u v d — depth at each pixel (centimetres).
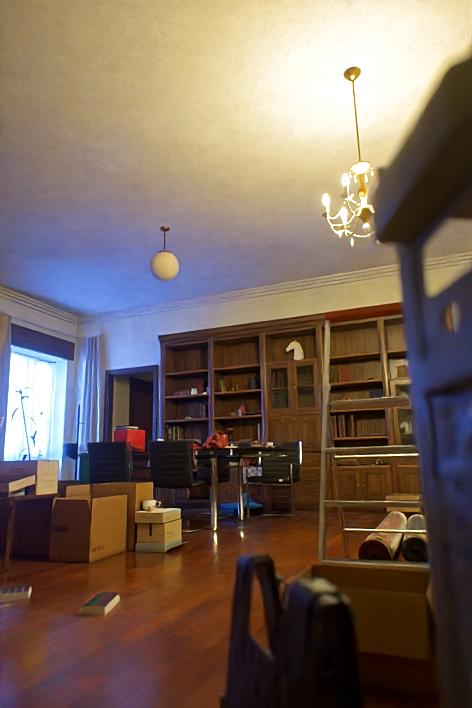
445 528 53.0
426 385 55.4
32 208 495.4
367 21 293.1
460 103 43.7
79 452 796.1
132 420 906.3
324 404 231.3
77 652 160.7
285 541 378.3
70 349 836.5
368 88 345.8
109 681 138.5
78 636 175.9
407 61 323.1
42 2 276.6
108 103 354.6
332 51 313.9
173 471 455.1
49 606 214.9
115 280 691.9
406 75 334.9
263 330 682.3
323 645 85.8
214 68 325.3
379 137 398.5
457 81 44.2
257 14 286.9
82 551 311.8
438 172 51.0
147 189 466.0
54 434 809.7
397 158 57.1
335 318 257.6
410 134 53.3
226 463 578.2
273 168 437.2
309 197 486.4
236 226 542.4
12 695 131.2
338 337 675.3
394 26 296.8
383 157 424.8
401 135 396.6
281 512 600.5
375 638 128.1
